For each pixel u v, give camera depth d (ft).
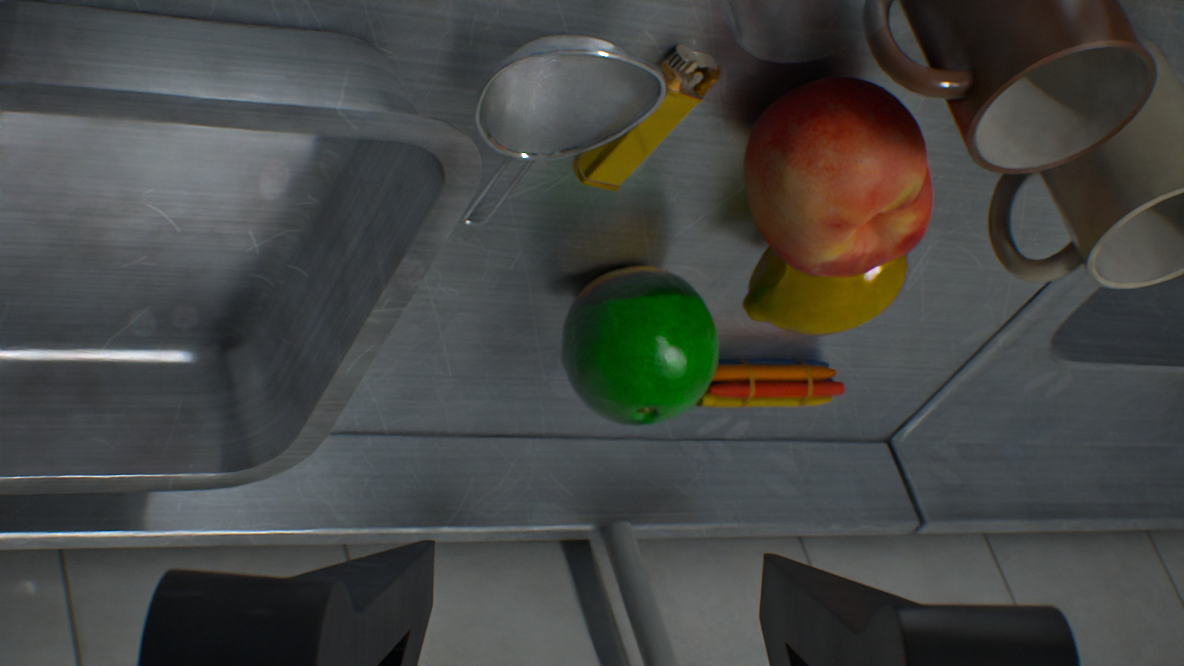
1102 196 2.973
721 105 2.939
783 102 2.876
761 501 3.783
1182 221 3.153
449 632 3.378
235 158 2.715
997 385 3.994
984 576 4.088
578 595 3.558
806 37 2.861
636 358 3.076
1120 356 4.117
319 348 2.878
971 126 2.617
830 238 2.854
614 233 3.140
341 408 2.927
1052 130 2.775
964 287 3.613
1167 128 2.974
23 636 3.007
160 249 2.835
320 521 3.276
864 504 3.912
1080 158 3.016
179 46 2.396
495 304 3.212
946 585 4.019
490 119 2.750
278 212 2.842
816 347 3.641
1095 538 4.328
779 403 3.605
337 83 2.470
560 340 3.363
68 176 2.647
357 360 2.831
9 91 2.177
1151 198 2.920
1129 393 4.209
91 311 2.910
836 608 0.820
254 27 2.485
